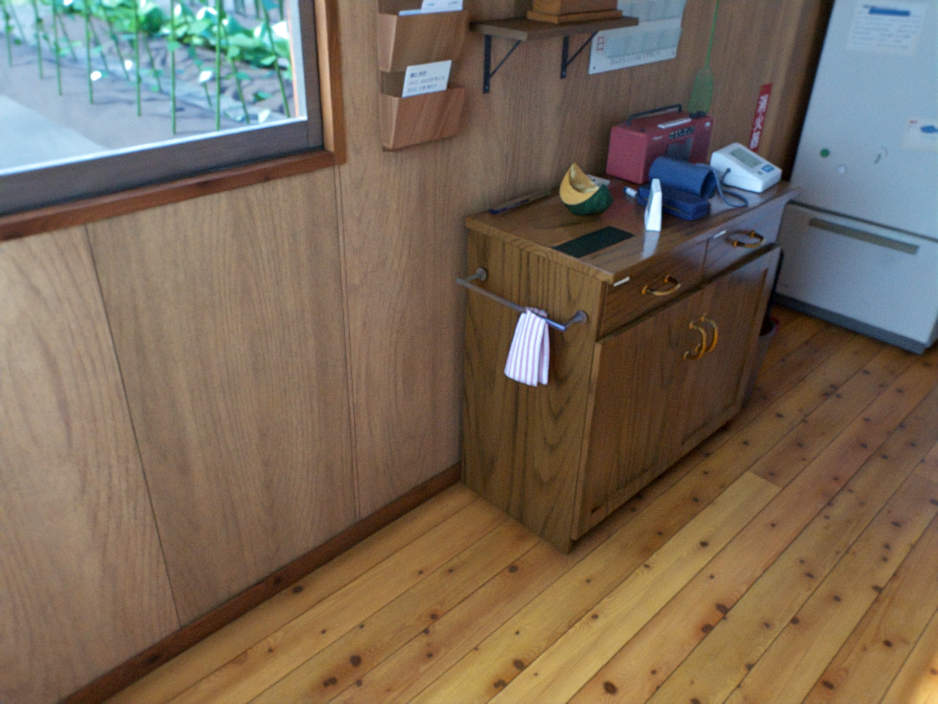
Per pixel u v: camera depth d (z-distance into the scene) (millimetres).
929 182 2490
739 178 1896
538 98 1729
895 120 2499
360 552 1839
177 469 1410
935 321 2634
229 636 1622
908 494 2083
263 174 1298
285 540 1687
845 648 1643
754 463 2182
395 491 1902
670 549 1878
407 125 1430
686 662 1600
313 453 1646
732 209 1775
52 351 1164
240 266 1341
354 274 1536
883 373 2624
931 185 2489
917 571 1841
